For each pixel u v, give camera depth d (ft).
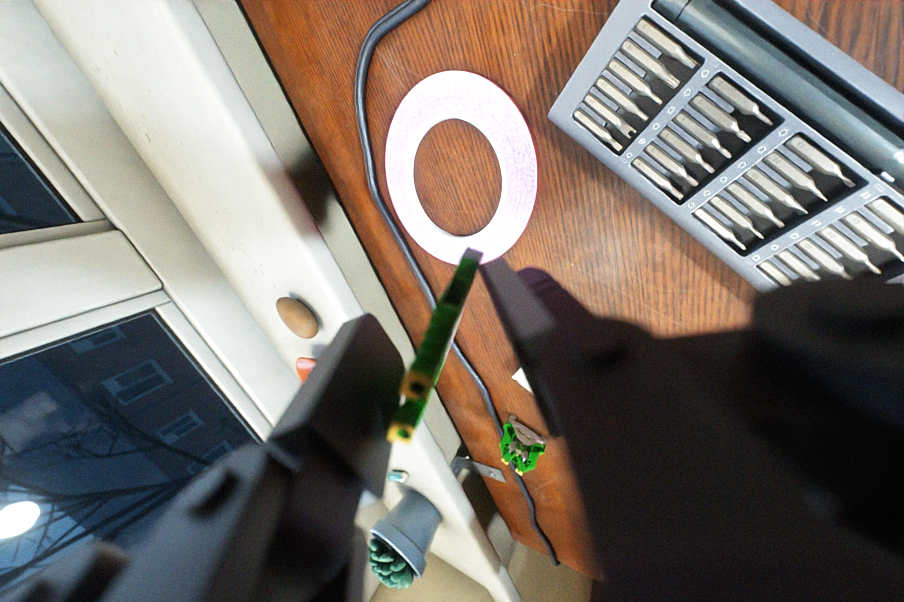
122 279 0.904
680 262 0.467
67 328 0.840
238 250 0.921
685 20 0.320
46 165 0.845
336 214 0.922
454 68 0.505
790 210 0.366
